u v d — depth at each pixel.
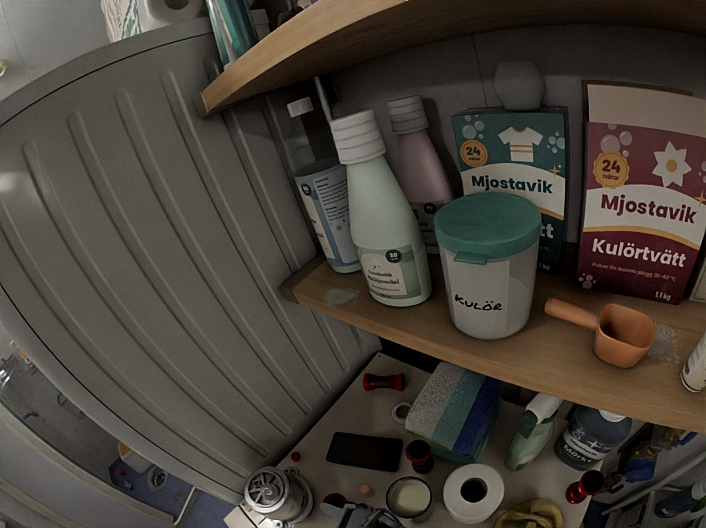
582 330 0.250
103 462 1.328
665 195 0.174
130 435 0.318
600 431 0.272
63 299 0.244
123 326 0.314
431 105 0.390
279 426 0.560
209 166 0.376
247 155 0.420
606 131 0.188
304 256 0.541
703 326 0.168
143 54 0.254
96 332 0.283
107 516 0.731
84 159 0.241
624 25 0.153
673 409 0.136
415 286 0.349
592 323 0.216
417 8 0.140
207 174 0.378
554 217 0.289
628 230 0.221
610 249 0.246
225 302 0.437
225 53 0.286
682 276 0.191
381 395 0.644
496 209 0.259
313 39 0.175
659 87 0.161
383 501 0.435
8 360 0.844
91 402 0.273
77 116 0.217
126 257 0.308
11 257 0.181
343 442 0.557
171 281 0.363
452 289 0.282
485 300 0.256
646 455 0.344
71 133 0.217
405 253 0.323
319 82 0.423
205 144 0.363
